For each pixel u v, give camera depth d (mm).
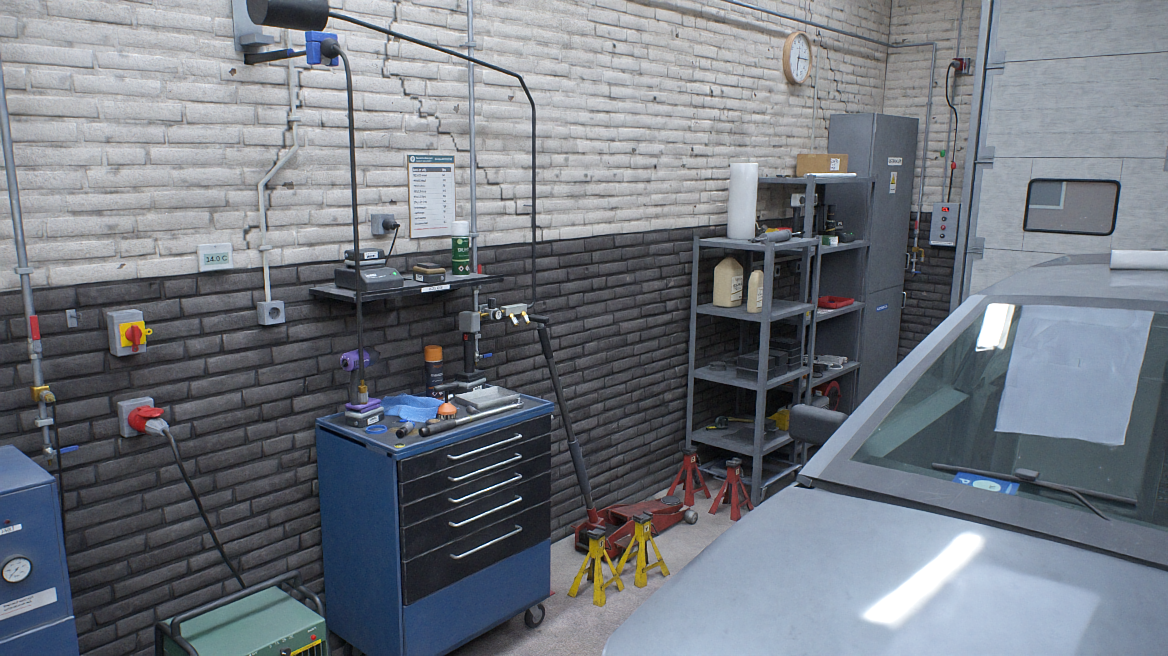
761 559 1870
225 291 2537
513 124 3330
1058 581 1678
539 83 3402
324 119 2701
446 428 2698
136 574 2462
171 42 2316
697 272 4370
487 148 3244
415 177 2998
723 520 4182
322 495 2831
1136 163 4999
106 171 2240
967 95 5633
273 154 2588
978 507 1930
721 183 4546
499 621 2982
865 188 5309
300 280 2722
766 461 5012
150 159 2320
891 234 5668
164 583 2530
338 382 2886
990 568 1743
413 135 2973
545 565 3106
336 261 2818
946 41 5668
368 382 2982
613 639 1690
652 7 3885
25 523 1884
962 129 5682
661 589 1810
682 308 4440
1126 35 4937
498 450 2824
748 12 4499
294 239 2685
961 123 5683
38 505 1899
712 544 1943
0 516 1845
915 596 1692
